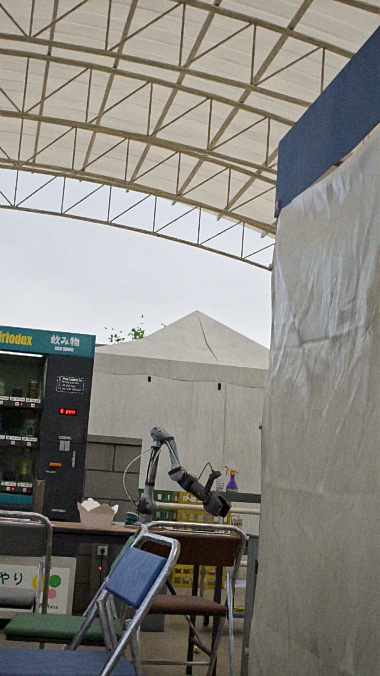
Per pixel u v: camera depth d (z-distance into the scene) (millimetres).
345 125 3014
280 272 3346
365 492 2543
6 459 6577
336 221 2987
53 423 6020
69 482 5989
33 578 5865
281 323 3396
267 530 3382
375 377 2553
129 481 7061
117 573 2679
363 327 2637
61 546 5925
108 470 7044
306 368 3067
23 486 5959
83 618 3290
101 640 2995
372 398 2560
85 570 6911
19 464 6589
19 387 6662
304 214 3348
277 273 3526
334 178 3021
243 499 6421
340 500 2683
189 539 3928
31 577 5864
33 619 3178
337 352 2808
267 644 3209
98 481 7017
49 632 2989
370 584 2421
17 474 6134
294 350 3219
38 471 5961
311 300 3067
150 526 3858
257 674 3302
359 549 2530
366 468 2552
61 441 6013
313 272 3070
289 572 3049
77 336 6126
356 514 2583
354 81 2967
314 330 3002
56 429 6019
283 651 3040
